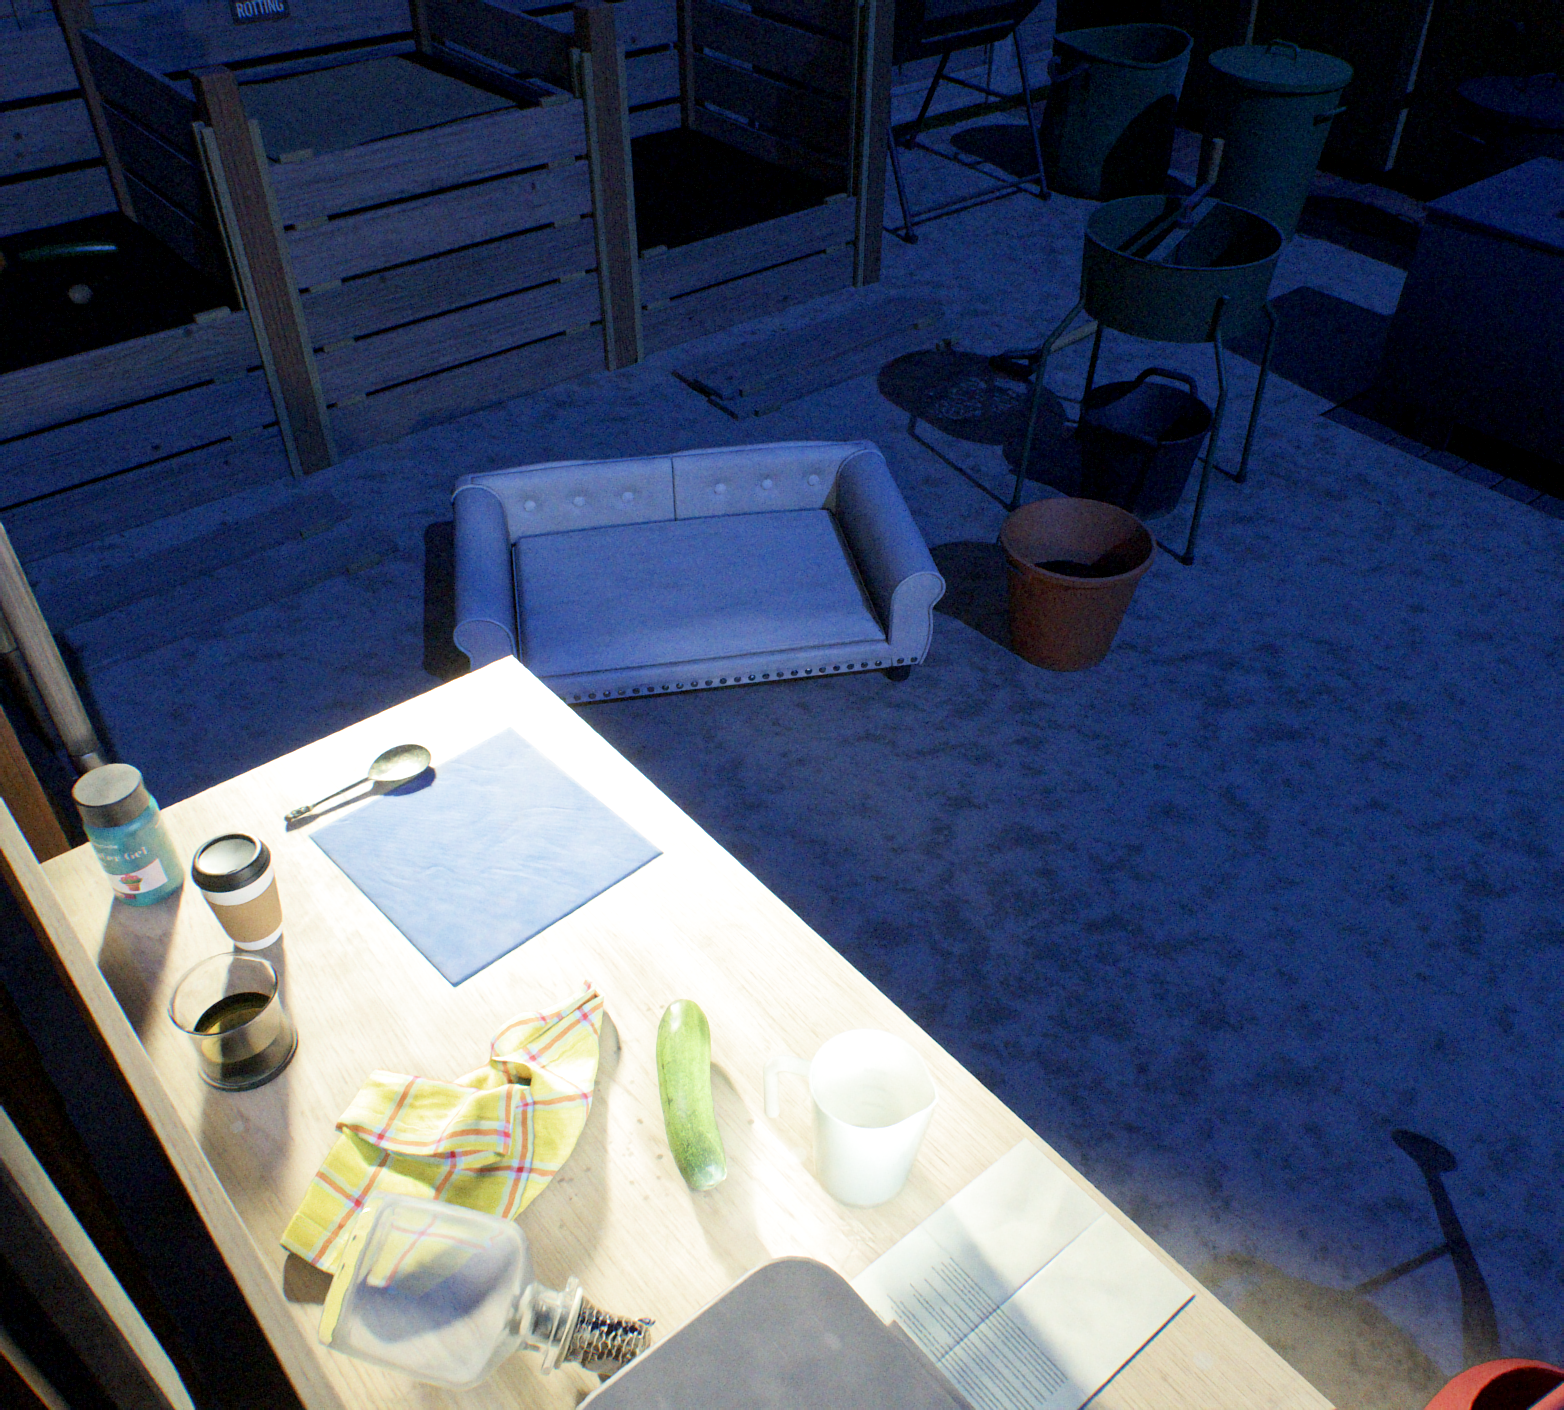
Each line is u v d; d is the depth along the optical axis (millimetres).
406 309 3371
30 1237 584
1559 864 2430
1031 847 2445
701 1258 1006
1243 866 2416
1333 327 4139
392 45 3933
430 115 3415
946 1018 2156
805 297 4225
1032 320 4150
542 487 2864
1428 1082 2076
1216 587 3075
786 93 4263
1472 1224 1899
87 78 3443
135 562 3062
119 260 3413
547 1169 1040
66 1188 1240
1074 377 3862
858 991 1196
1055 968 2235
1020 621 2799
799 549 2876
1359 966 2247
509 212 3415
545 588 2761
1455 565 3156
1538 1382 1580
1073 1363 950
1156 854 2436
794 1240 1018
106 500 3132
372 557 3088
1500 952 2273
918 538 2692
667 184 4247
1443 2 4639
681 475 2911
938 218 4787
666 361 3907
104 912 1254
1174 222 3119
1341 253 4588
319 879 1289
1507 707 2764
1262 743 2669
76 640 2840
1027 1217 1034
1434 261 3368
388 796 1375
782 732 2676
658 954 1225
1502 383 3366
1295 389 3823
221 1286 1809
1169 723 2712
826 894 2353
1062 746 2655
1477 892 2376
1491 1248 1872
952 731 2685
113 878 1236
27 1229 581
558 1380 938
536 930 1243
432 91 3573
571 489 2882
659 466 2892
